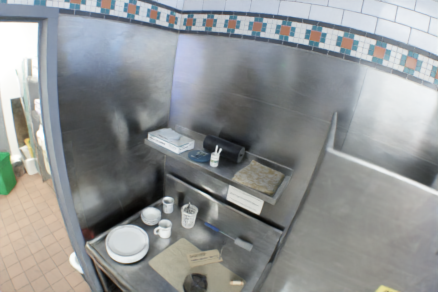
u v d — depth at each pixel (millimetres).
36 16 534
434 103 650
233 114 1183
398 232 281
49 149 851
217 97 1205
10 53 2140
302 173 1068
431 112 666
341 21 768
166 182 1568
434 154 696
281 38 929
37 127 2301
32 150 2506
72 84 786
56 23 612
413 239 268
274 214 1221
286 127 1048
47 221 1994
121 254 1008
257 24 965
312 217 361
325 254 364
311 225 366
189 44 1198
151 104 1263
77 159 935
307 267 393
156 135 1160
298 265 403
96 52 826
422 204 251
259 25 962
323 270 375
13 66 2257
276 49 959
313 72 903
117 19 839
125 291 886
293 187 1115
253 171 1053
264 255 1267
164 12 1051
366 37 735
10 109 2437
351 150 907
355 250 330
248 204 1294
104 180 1132
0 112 2350
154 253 1136
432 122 673
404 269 284
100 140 1026
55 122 771
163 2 1013
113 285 1468
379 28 691
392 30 664
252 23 976
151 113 1291
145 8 938
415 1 567
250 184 935
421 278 266
